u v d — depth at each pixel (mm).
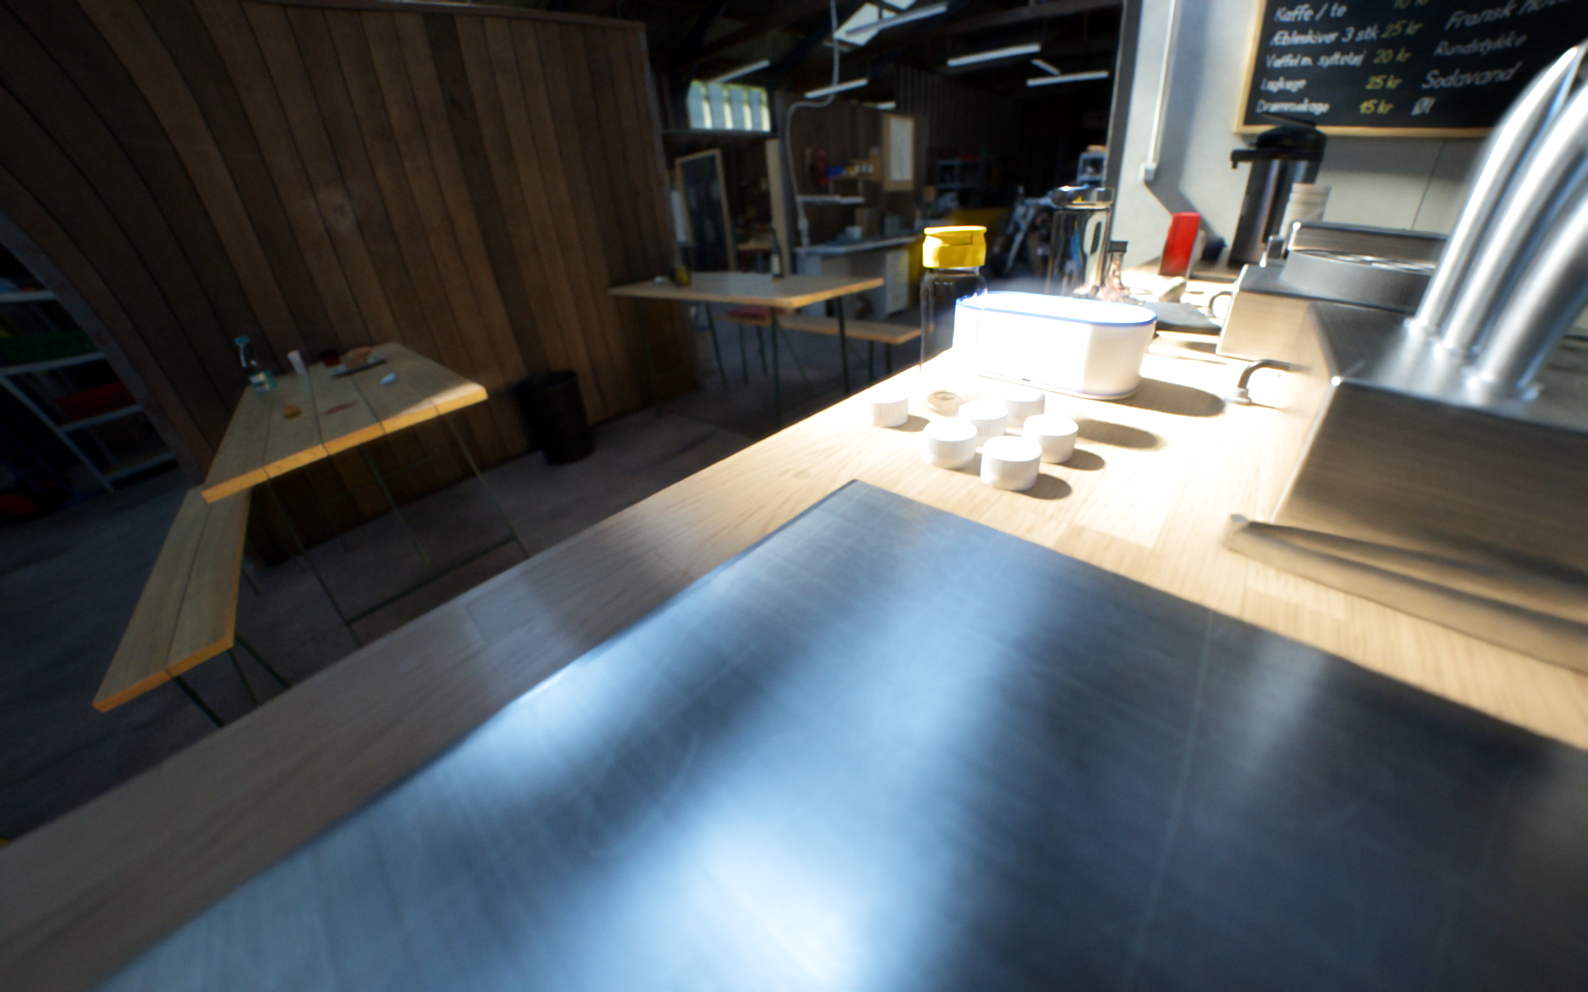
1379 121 1682
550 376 2518
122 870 120
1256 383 424
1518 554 170
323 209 1642
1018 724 152
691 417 2933
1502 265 197
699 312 6036
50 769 1039
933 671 173
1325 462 211
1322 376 218
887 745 150
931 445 315
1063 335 395
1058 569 214
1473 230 235
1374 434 193
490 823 132
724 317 3204
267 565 1847
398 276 1931
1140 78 2193
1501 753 120
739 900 115
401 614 1569
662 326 3023
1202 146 2169
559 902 115
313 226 1637
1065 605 195
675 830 131
